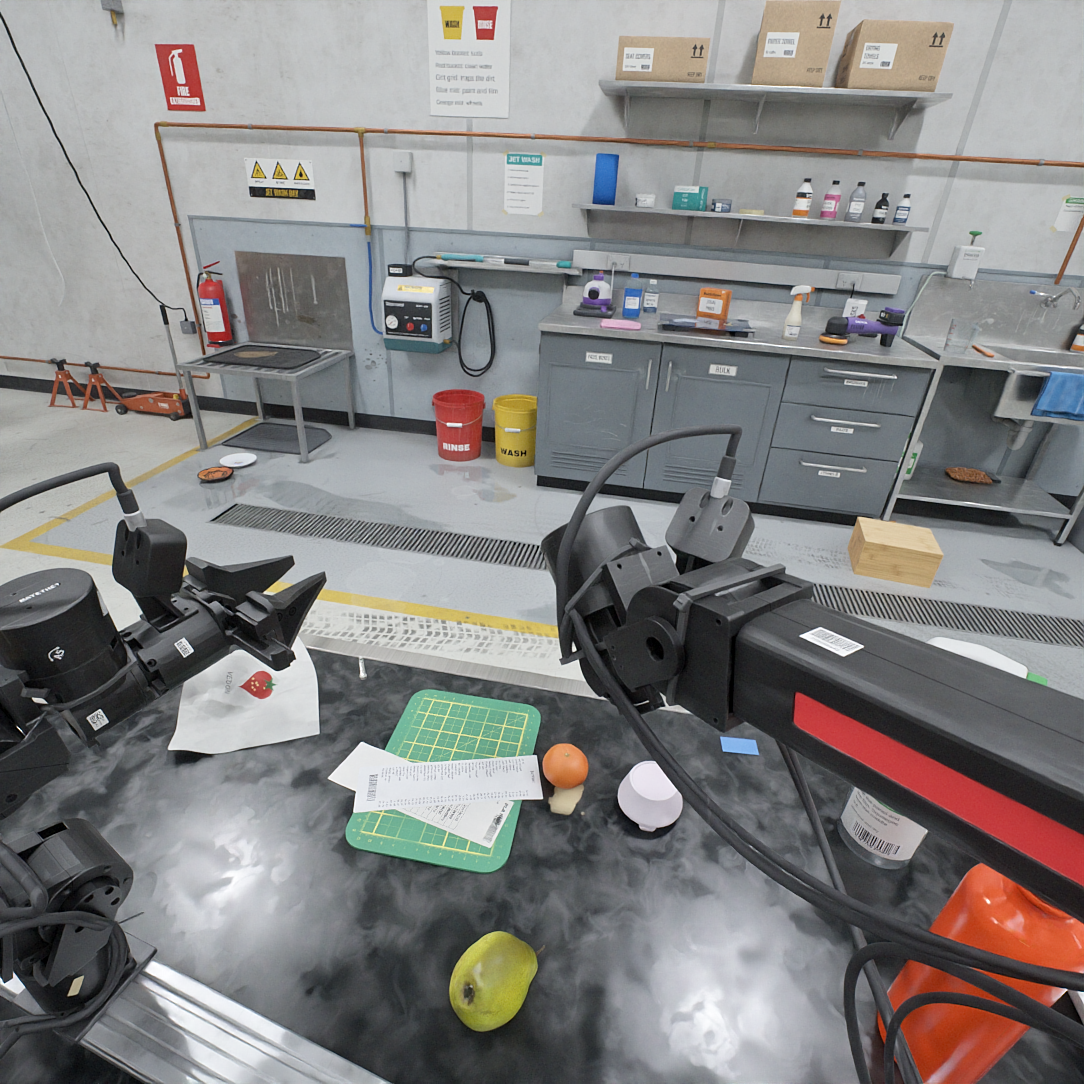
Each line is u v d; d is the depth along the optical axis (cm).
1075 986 22.5
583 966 53.8
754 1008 51.6
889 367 271.9
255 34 311.1
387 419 403.8
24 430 376.7
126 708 41.1
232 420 410.1
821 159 293.2
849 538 305.4
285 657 44.1
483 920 56.9
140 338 408.8
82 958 43.0
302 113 325.0
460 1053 47.8
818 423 289.7
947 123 277.6
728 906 59.2
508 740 75.9
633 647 31.3
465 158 321.5
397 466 354.7
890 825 60.4
